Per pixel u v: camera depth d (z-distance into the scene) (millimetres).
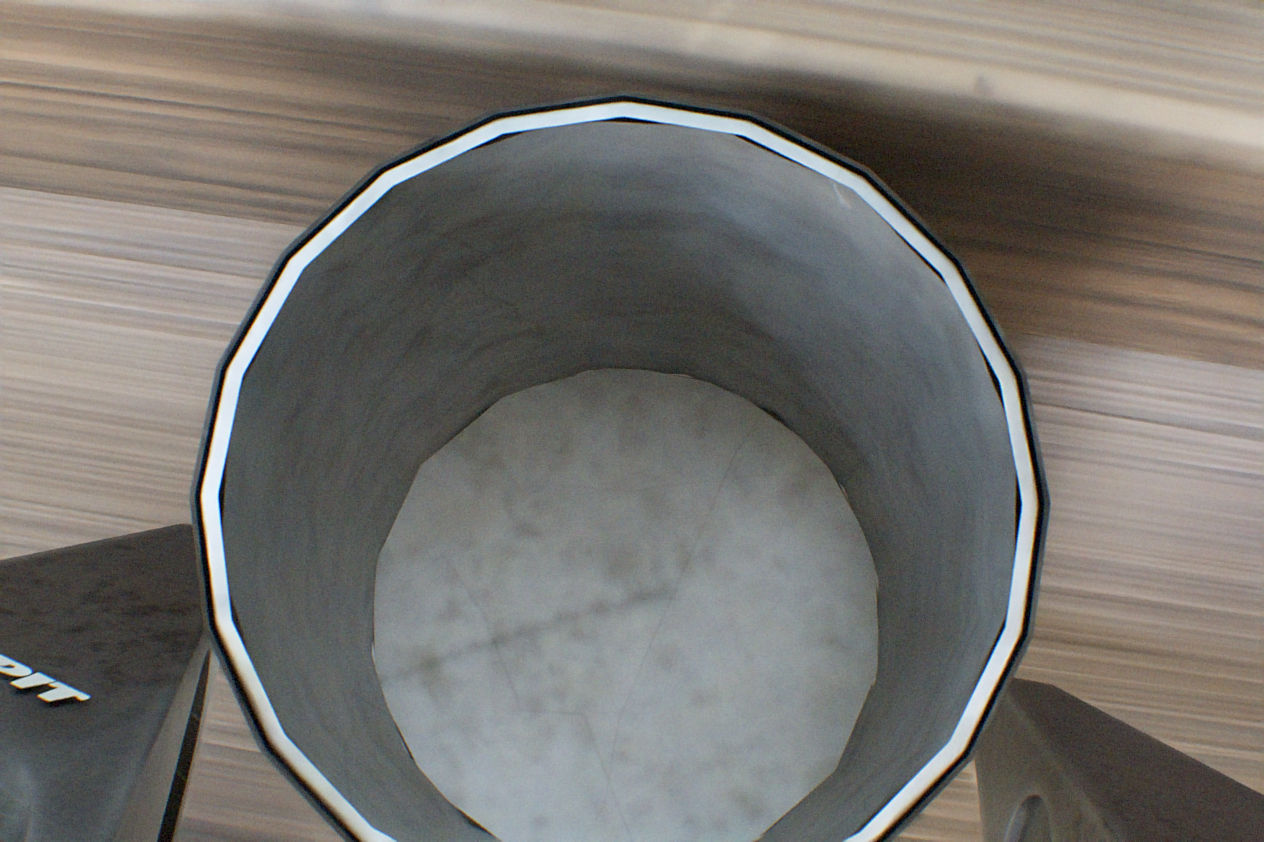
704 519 161
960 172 127
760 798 157
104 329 166
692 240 127
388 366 132
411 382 139
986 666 108
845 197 107
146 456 163
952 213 135
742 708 158
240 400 104
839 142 125
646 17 118
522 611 160
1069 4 118
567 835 156
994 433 106
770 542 161
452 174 108
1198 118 117
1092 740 119
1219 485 163
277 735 99
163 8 120
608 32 118
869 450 145
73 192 163
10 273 167
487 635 159
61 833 76
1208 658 160
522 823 156
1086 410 164
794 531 161
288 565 121
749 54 117
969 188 130
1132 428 164
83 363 165
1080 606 161
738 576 160
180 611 106
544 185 115
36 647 96
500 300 135
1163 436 164
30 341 165
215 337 165
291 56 124
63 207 168
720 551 161
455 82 125
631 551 161
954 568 121
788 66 117
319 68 126
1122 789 110
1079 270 143
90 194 163
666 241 127
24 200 168
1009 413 103
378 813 106
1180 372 165
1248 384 164
